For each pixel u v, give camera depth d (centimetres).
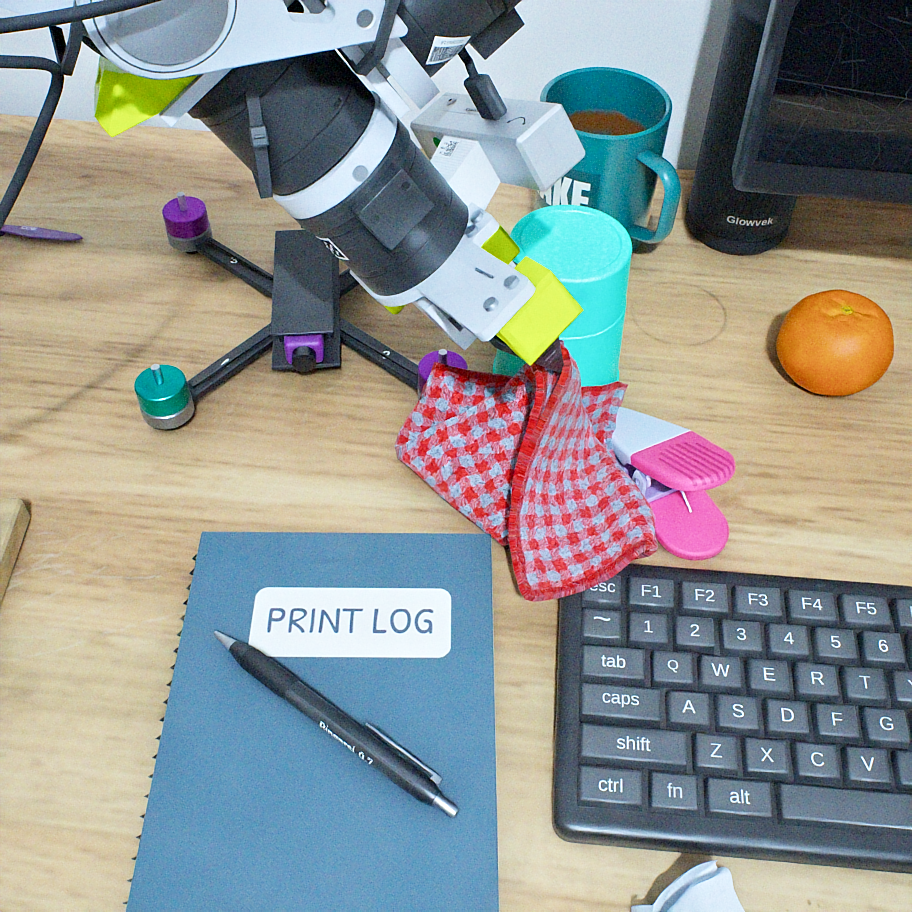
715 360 63.2
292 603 50.1
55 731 47.2
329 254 63.4
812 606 49.1
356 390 61.3
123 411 59.9
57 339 63.7
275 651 48.4
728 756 44.7
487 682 47.5
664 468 51.6
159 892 41.4
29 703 48.1
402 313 65.6
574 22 70.4
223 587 50.7
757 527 55.2
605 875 43.4
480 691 47.3
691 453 52.5
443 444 54.5
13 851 43.8
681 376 62.3
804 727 45.5
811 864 43.6
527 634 50.8
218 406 60.3
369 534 52.8
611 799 43.5
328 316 59.8
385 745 44.6
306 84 36.4
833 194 55.4
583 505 52.4
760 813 43.2
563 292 38.2
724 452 51.9
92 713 47.8
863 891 43.1
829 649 47.8
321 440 58.7
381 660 48.2
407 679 47.6
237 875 41.9
